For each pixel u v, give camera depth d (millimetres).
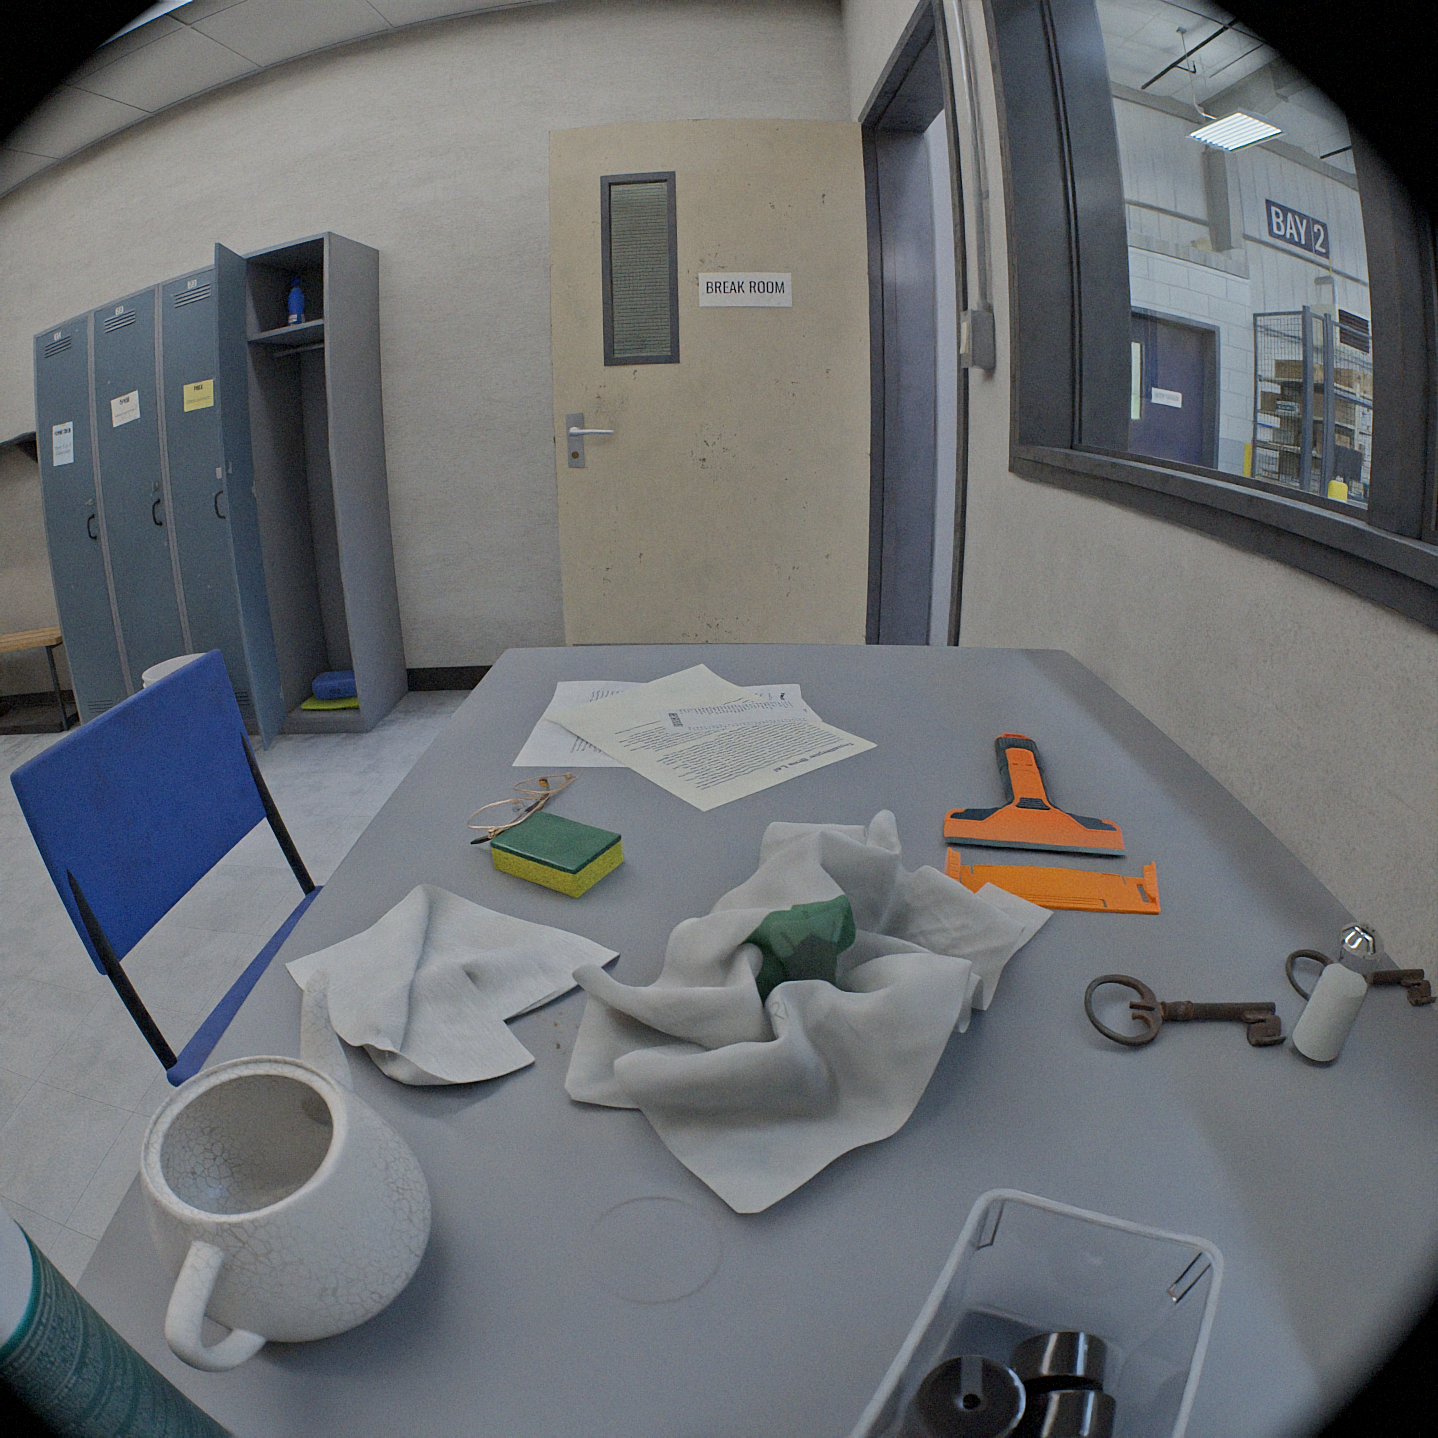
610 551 2763
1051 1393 195
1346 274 7216
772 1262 300
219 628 2731
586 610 2853
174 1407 159
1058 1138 347
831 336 2410
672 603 2823
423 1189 292
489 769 765
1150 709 886
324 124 2307
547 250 2581
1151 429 5515
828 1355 254
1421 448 433
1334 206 6838
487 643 3216
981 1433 182
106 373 2307
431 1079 386
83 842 685
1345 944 332
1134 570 906
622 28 2164
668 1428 227
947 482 2879
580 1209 328
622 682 955
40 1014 1375
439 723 2957
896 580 2784
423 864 608
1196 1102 350
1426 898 404
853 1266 295
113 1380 135
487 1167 349
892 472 2618
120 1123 1145
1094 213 1054
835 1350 256
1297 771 588
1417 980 383
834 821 659
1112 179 1020
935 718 861
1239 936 476
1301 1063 356
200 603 2692
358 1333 256
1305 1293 223
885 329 2417
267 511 2653
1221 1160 310
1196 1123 337
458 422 2860
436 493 2974
